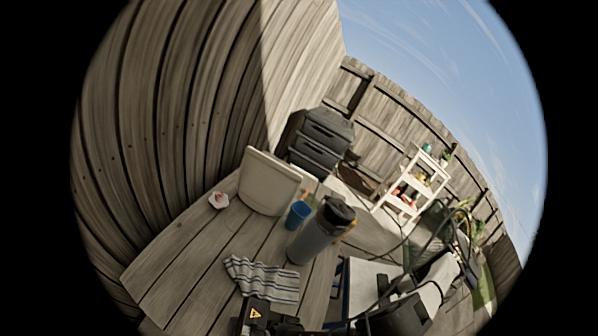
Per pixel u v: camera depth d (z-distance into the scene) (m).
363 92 2.197
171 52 0.179
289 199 0.502
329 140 1.198
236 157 0.808
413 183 1.577
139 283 0.108
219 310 0.205
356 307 0.382
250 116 0.720
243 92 0.550
